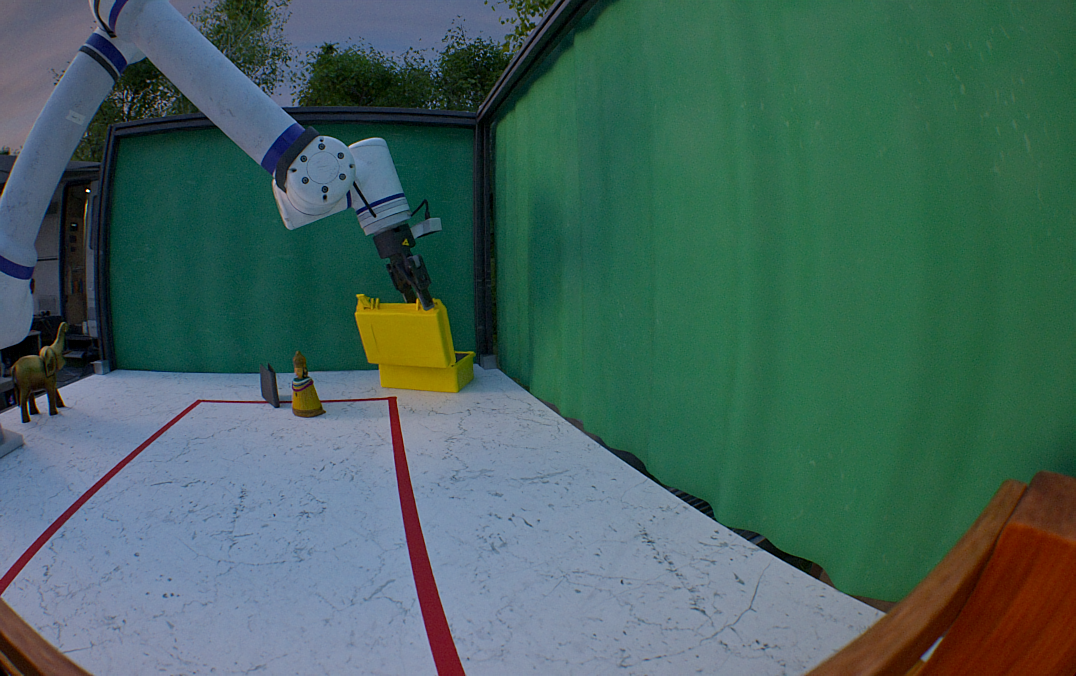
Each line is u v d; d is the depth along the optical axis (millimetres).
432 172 1119
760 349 326
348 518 359
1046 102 88
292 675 140
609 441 569
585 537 347
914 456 180
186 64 389
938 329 177
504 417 710
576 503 415
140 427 452
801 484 272
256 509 337
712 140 382
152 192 803
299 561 270
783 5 267
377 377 971
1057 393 88
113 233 743
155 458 374
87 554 143
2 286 247
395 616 226
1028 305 119
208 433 504
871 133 221
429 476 477
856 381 241
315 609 214
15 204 265
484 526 369
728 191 367
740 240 345
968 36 132
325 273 1012
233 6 9039
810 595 207
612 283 568
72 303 3004
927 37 160
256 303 934
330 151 510
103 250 698
